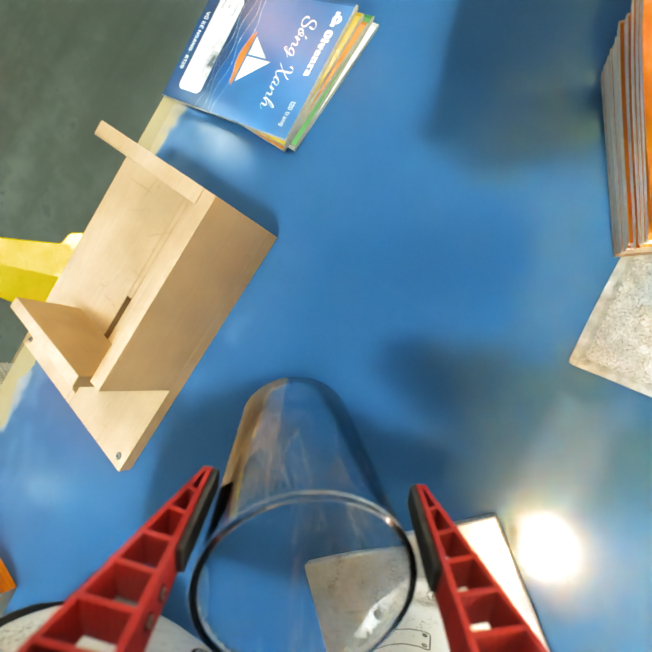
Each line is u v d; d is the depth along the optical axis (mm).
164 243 499
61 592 512
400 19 425
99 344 490
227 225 381
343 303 405
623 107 278
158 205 513
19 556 555
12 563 559
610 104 307
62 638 77
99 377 379
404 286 381
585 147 334
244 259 428
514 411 328
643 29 244
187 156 529
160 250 501
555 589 300
